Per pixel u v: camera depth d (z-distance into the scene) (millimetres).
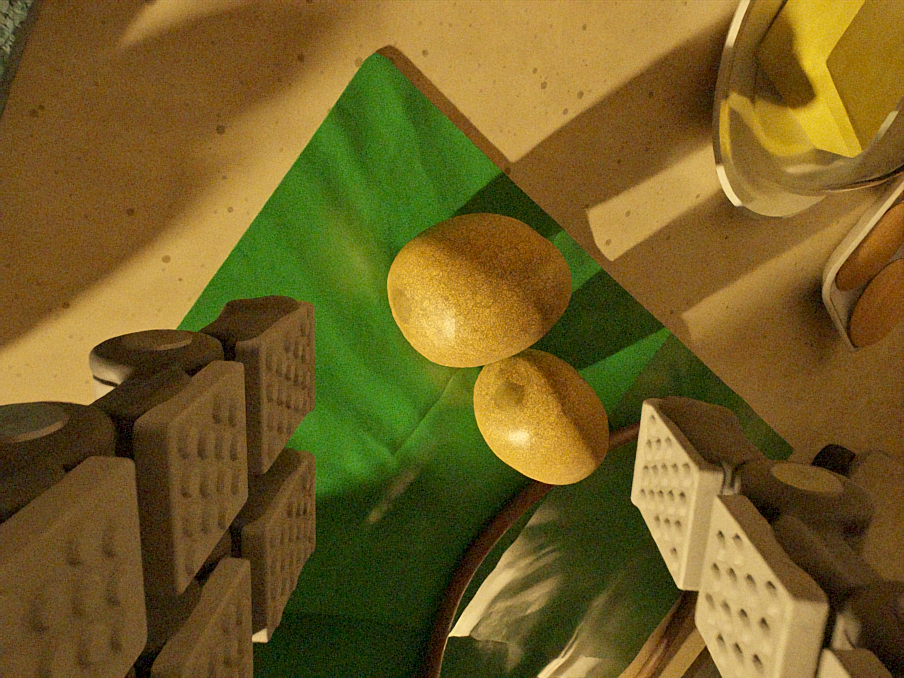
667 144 256
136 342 83
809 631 66
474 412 265
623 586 395
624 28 222
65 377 179
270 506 102
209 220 180
